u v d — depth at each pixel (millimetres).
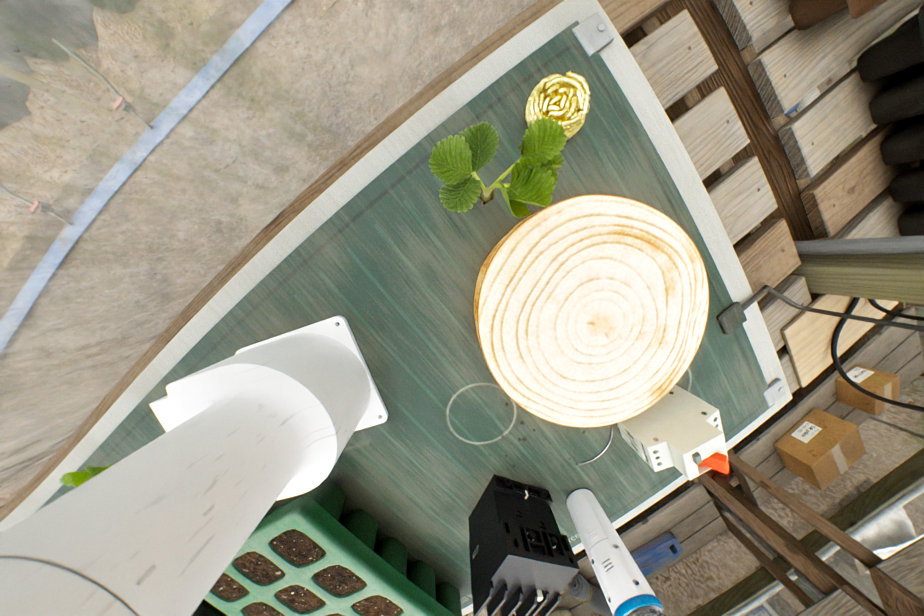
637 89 200
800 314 276
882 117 229
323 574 206
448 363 234
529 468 262
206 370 153
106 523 67
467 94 196
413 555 280
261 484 116
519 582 190
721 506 1253
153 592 65
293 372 156
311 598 211
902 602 521
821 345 283
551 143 121
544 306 197
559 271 192
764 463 1023
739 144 237
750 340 253
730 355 250
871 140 243
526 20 208
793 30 218
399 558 255
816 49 221
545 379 209
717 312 239
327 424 158
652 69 220
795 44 219
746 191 247
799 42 219
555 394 212
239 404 136
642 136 204
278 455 131
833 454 852
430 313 224
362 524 246
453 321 227
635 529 1048
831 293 260
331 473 252
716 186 247
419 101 217
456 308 225
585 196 182
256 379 150
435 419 245
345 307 219
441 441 250
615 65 196
